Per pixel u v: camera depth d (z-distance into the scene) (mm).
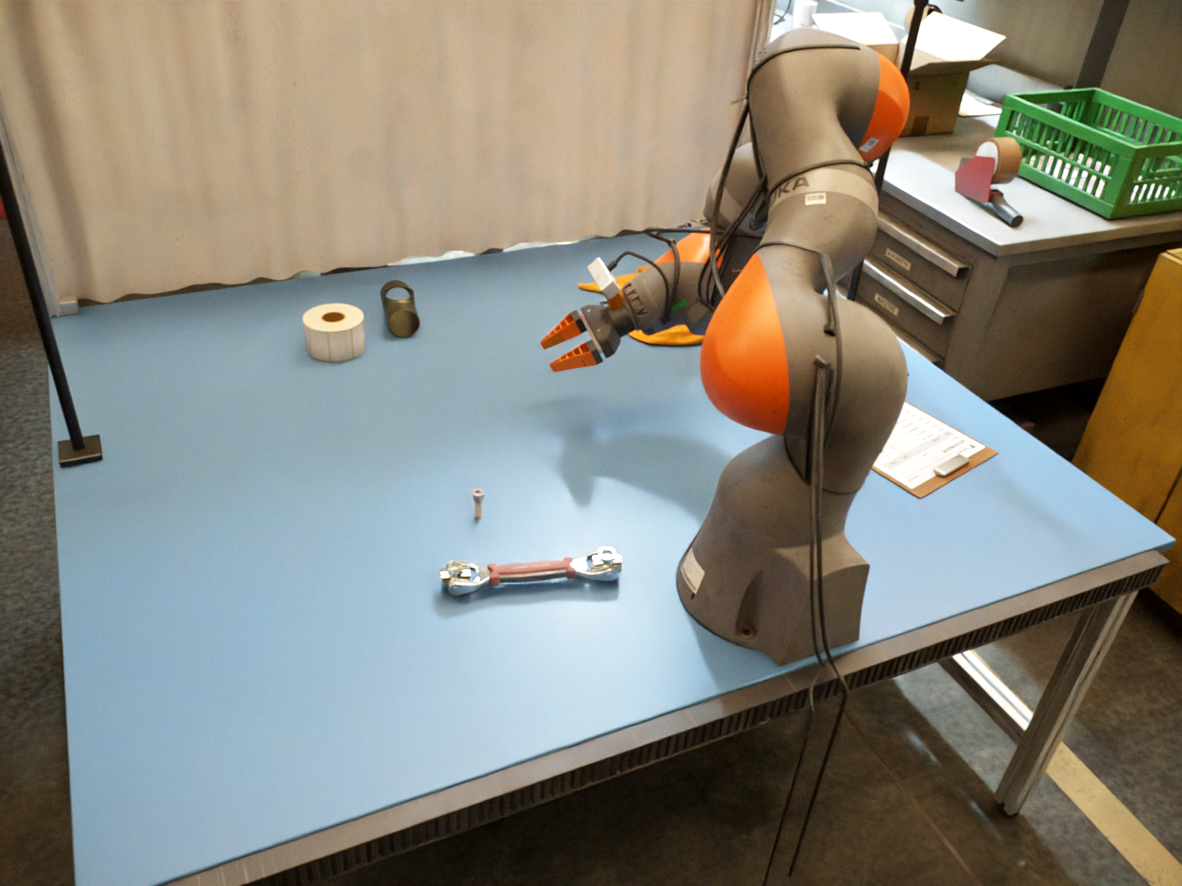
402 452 1610
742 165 1436
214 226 1980
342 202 2065
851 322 1122
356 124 1979
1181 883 1858
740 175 1438
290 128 1946
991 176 2208
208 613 1295
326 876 1053
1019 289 2299
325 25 1866
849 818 1929
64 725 1994
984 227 2170
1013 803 1915
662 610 1351
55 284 1905
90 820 1044
